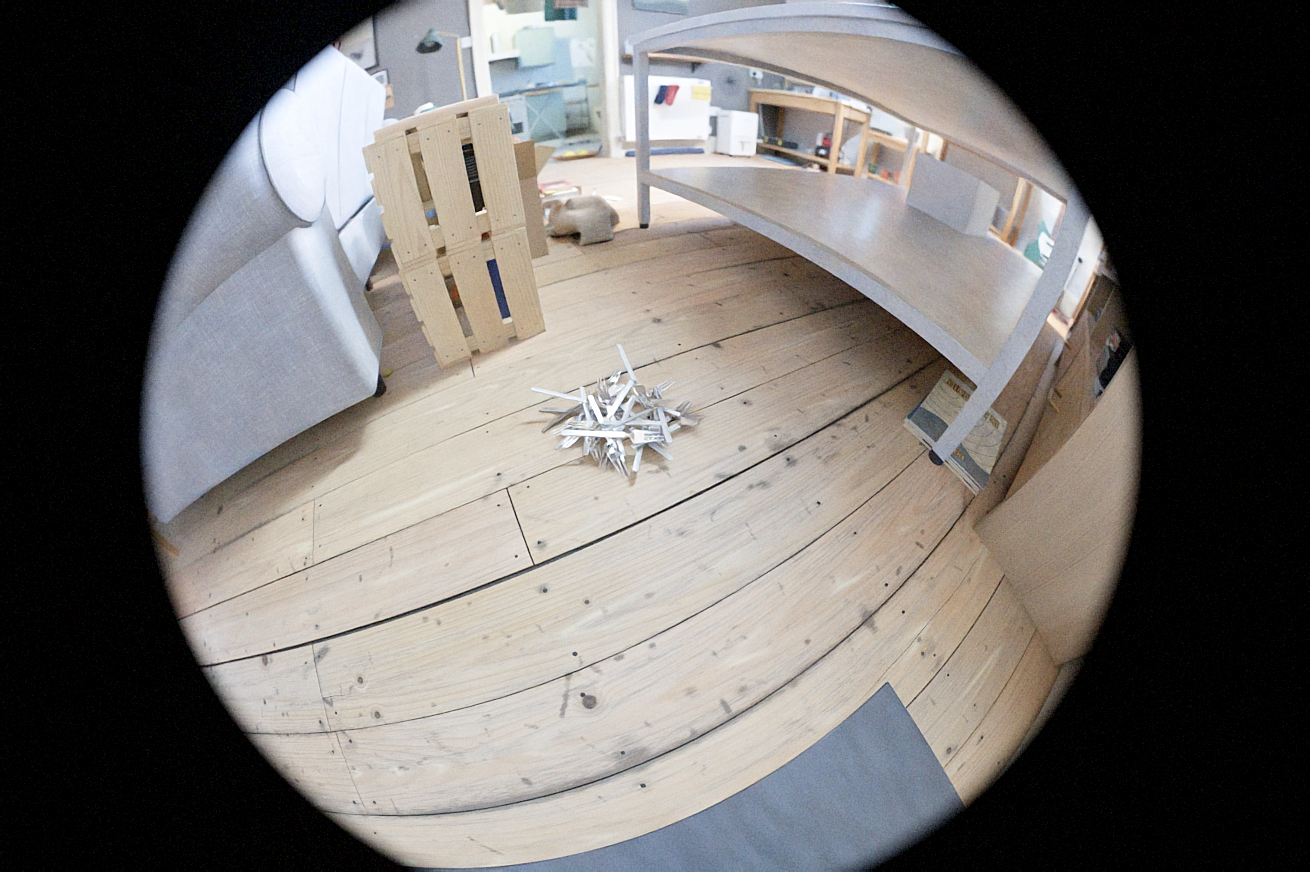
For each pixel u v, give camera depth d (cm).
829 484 52.0
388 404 65.5
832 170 217.8
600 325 78.9
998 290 57.1
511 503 51.8
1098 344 34.9
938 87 37.5
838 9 21.4
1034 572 31.3
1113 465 16.9
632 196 152.4
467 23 110.3
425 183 68.2
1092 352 32.3
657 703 34.0
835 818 20.5
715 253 104.5
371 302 98.6
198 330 24.3
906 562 42.5
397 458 56.6
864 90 82.2
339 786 19.3
